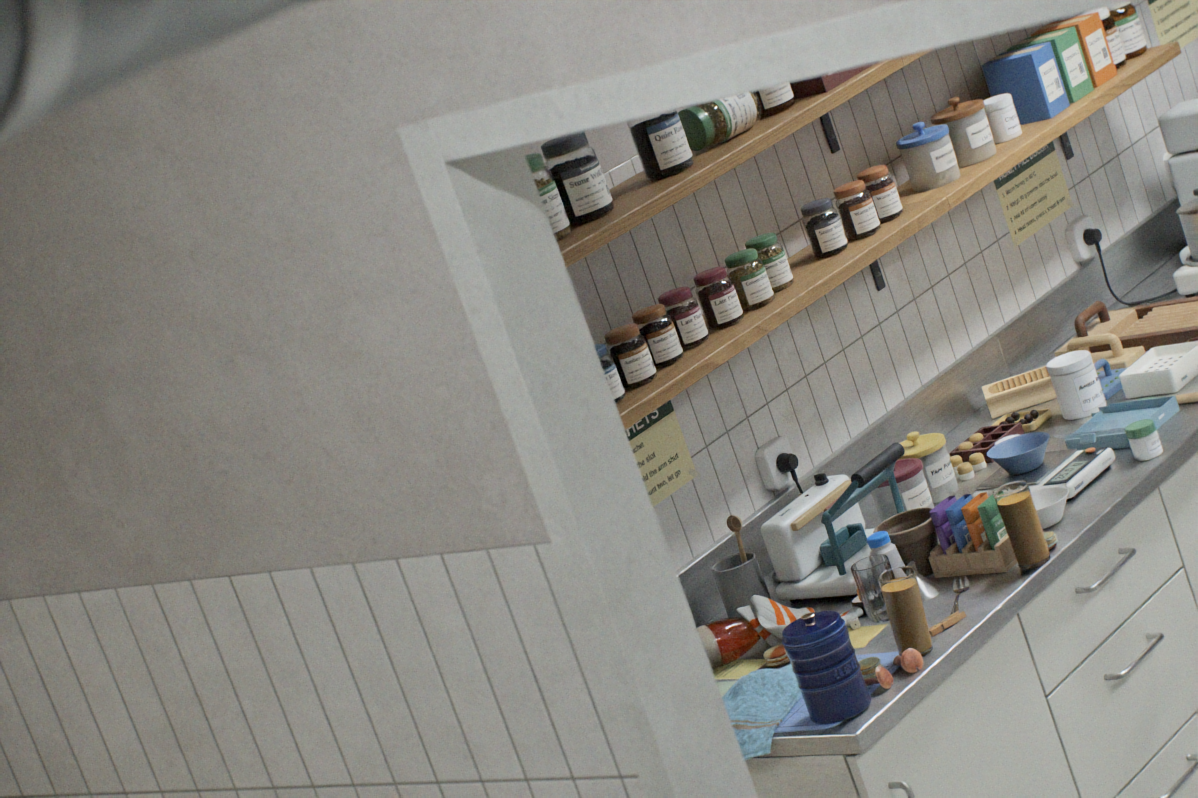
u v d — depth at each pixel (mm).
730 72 2545
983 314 5955
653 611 2955
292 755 3319
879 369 5666
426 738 3166
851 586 4989
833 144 5618
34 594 3493
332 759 3278
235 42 2912
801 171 5546
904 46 2425
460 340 2889
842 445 5550
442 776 3175
